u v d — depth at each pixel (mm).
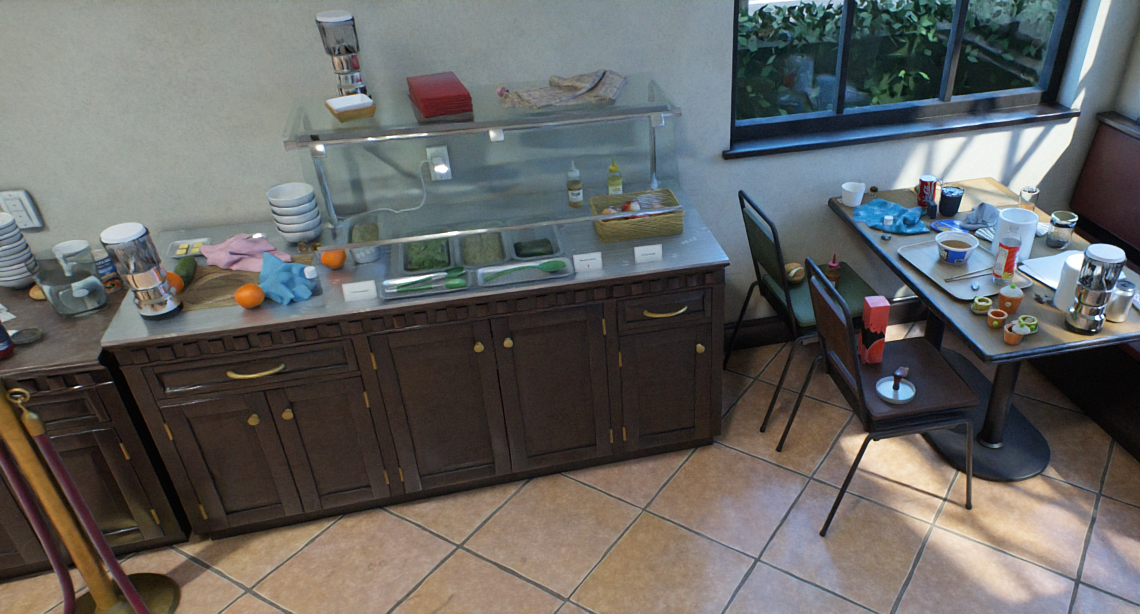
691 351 3006
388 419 2847
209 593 2788
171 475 2740
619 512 3035
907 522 2984
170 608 2724
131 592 2665
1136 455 3246
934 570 2810
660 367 3005
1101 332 2667
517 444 3021
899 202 3478
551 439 3050
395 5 2801
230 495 2833
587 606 2701
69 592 2615
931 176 3399
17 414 2309
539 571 2820
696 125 3273
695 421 3181
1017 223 2965
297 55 2810
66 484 2436
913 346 3056
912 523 2980
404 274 2727
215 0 2682
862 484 3142
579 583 2777
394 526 3000
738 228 3562
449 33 2883
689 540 2922
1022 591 2743
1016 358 2589
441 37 2883
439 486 3033
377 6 2791
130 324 2504
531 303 2740
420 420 2866
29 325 2618
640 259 2779
